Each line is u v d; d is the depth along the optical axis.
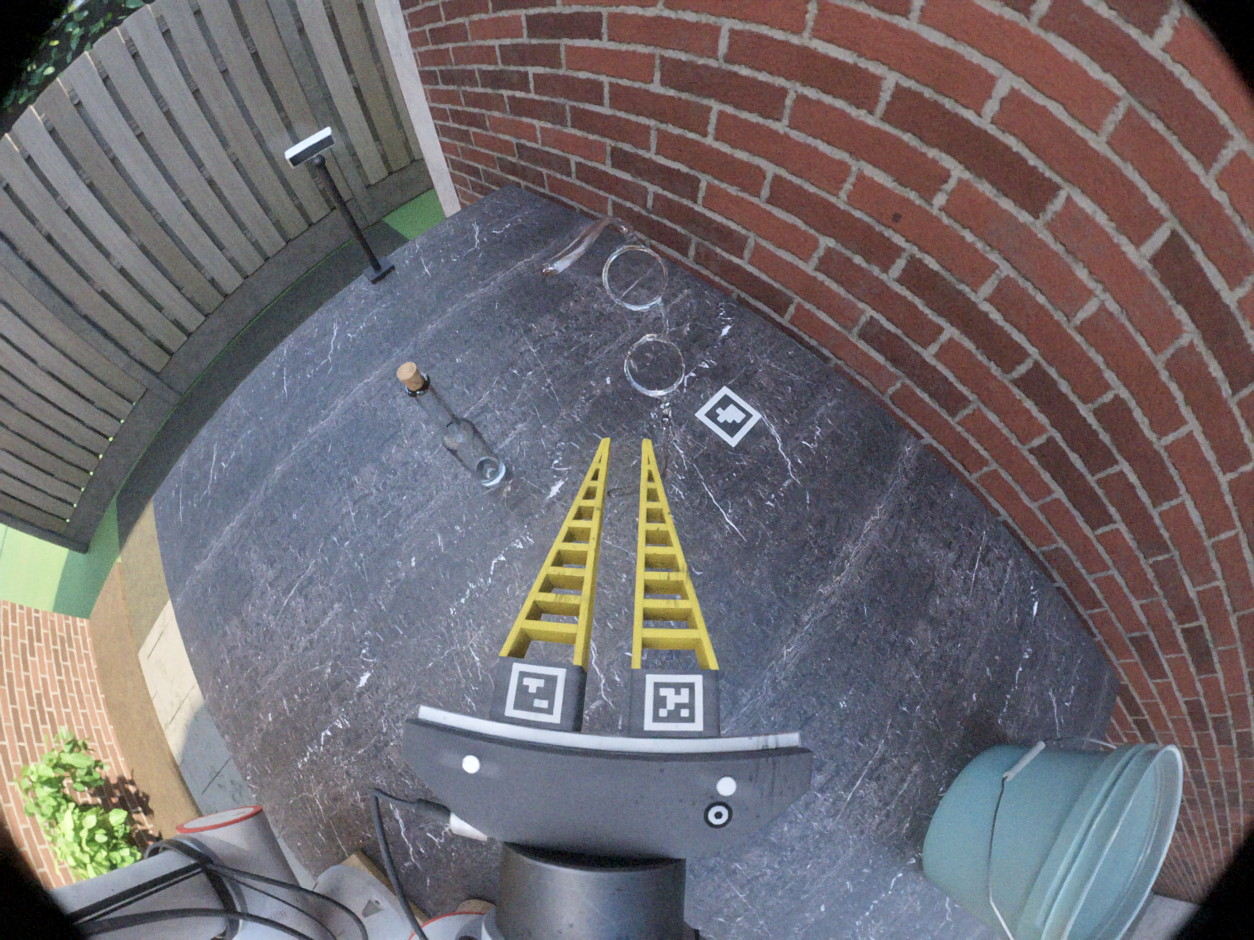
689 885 0.290
